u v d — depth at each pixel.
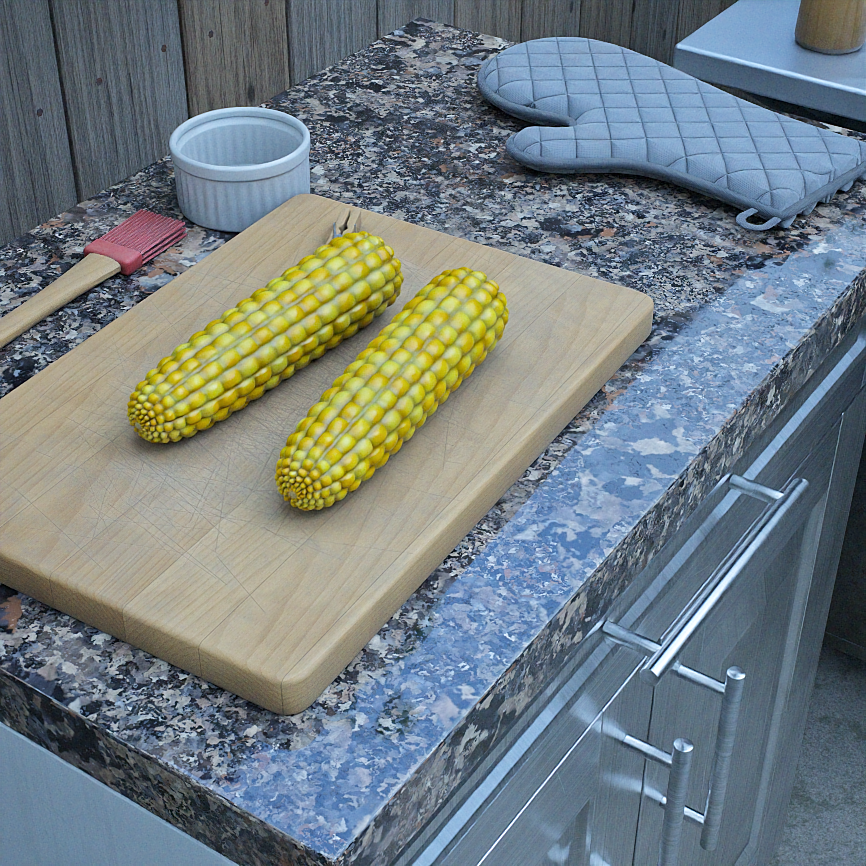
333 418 0.725
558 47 1.161
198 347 0.770
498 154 1.079
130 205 1.019
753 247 0.975
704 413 0.832
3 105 1.181
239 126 1.033
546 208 1.016
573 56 1.147
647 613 0.920
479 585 0.722
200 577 0.693
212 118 1.025
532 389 0.812
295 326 0.797
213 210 0.982
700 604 0.869
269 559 0.703
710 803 1.055
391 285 0.844
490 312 0.804
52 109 1.224
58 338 0.890
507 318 0.822
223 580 0.692
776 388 0.876
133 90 1.294
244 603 0.680
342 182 1.045
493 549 0.743
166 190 1.036
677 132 1.045
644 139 1.037
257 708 0.660
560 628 0.715
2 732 0.708
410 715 0.656
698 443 0.811
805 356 0.903
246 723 0.653
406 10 1.589
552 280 0.900
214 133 1.030
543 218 1.005
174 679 0.673
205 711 0.658
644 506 0.769
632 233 0.990
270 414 0.793
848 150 1.027
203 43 1.347
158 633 0.671
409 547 0.710
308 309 0.803
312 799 0.620
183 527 0.721
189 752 0.640
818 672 1.931
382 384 0.742
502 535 0.751
